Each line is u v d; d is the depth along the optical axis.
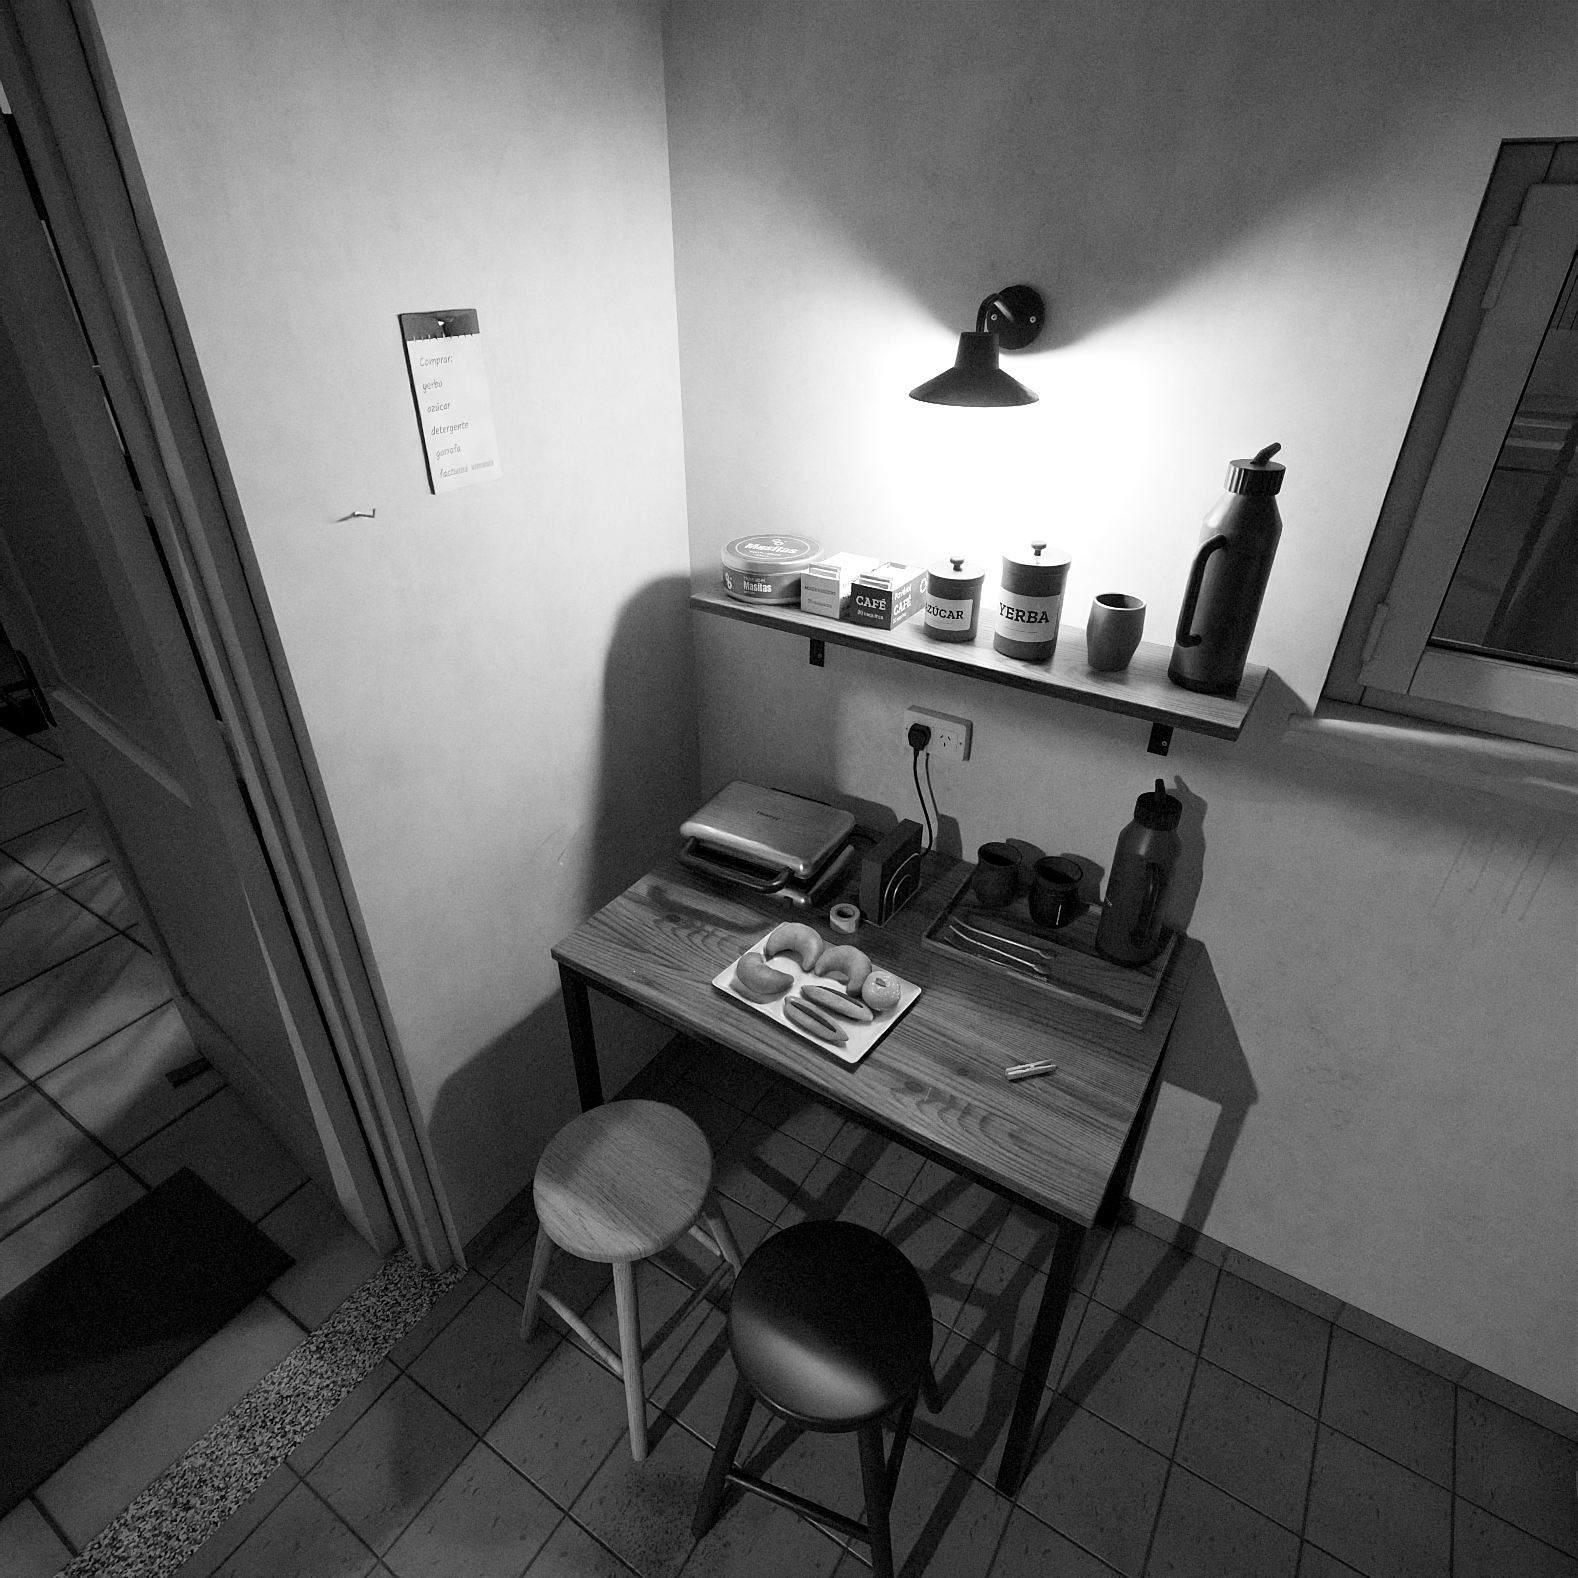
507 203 1.251
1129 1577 1.433
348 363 1.130
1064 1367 1.695
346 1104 1.661
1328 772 1.336
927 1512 1.502
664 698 1.858
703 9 1.342
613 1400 1.642
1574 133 0.939
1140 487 1.305
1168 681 1.272
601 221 1.392
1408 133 1.004
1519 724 1.249
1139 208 1.164
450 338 1.230
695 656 1.903
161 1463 1.556
